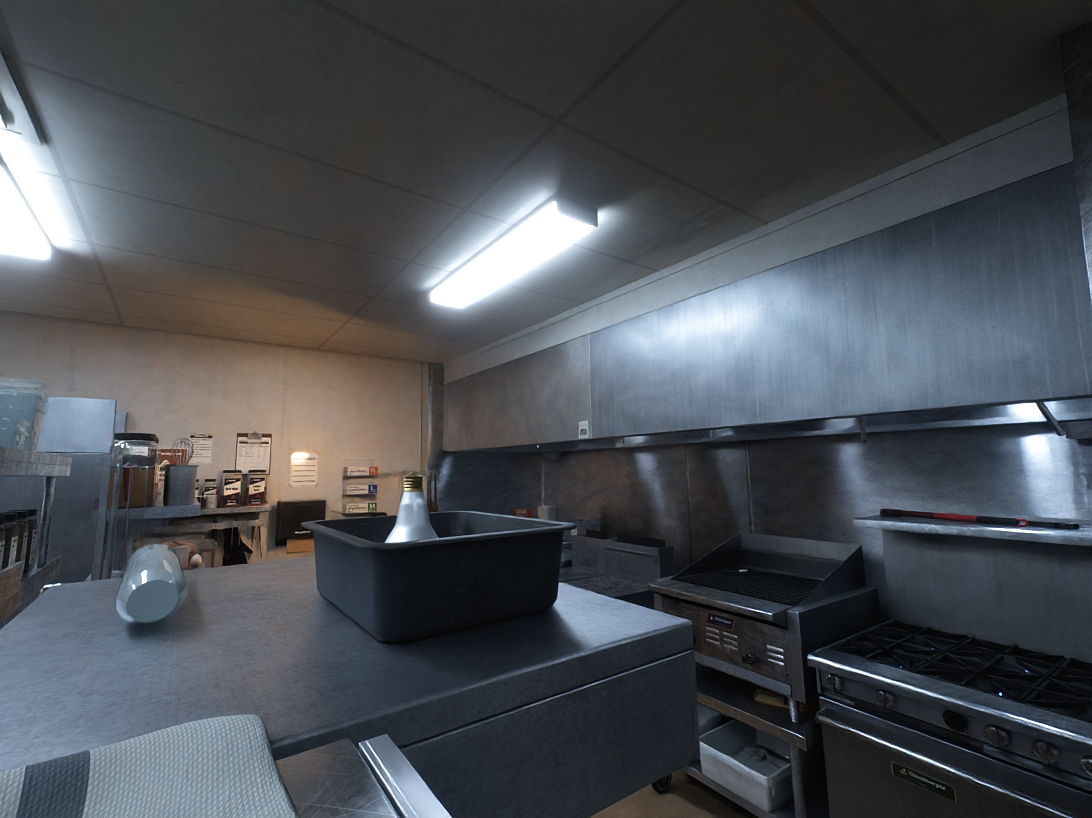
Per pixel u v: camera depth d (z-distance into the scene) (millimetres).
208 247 2315
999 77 1383
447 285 2673
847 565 2517
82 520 2748
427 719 378
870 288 1816
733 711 2278
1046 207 1464
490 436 4021
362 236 2216
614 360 2885
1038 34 1253
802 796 2095
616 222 2118
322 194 1883
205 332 3687
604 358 2956
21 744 330
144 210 1994
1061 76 1389
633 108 1457
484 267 2378
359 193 1877
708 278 2391
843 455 2961
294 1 1125
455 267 2560
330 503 4135
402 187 1840
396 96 1400
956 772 1656
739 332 2235
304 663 451
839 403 1878
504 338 3914
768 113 1490
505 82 1354
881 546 2780
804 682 2099
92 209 1988
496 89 1378
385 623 486
